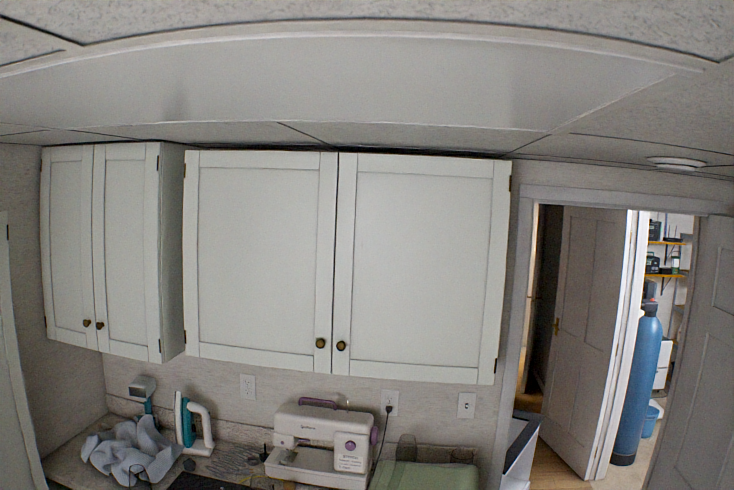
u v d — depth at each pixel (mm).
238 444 1952
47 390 1598
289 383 1930
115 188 1531
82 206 1545
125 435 1740
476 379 1519
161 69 506
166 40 396
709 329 1600
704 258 1745
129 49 407
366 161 1499
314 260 1551
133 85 586
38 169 1554
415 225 1507
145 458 1589
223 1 317
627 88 480
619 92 506
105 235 1551
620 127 781
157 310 1540
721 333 1501
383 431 1904
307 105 778
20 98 584
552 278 4903
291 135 1334
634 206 1721
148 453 1665
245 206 1561
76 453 1608
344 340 1554
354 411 1784
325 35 387
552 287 4876
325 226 1530
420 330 1533
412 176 1495
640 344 3160
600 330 3152
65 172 1553
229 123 1073
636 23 296
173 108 806
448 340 1526
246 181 1554
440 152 1722
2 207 1360
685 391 1719
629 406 3198
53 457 1525
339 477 1670
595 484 3006
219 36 397
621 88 485
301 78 571
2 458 1139
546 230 5293
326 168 1514
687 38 297
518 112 728
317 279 1547
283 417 1713
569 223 3620
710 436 1453
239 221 1568
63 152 1540
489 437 1859
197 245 1587
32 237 1545
